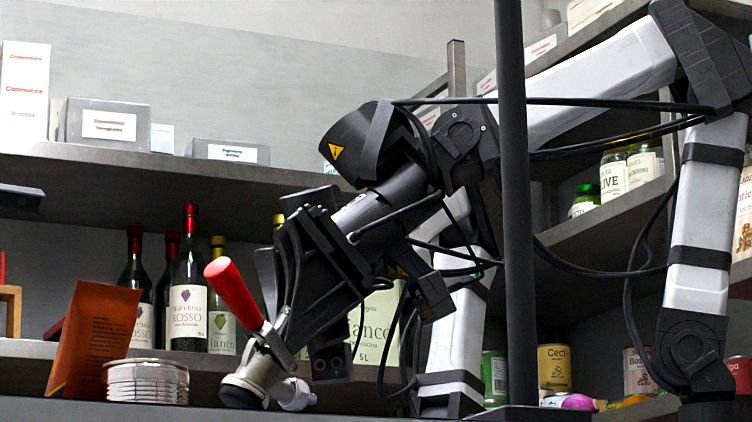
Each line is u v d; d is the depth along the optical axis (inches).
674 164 104.96
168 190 121.97
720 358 54.02
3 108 115.24
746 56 56.27
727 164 56.11
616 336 141.68
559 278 129.24
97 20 136.82
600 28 114.91
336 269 55.53
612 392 141.48
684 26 56.74
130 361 50.37
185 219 120.00
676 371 54.40
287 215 65.29
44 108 116.36
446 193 59.30
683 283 55.27
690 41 56.56
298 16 145.64
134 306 53.00
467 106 57.44
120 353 52.52
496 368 132.80
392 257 57.27
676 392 55.00
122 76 136.70
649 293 135.22
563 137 138.15
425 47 150.91
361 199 57.19
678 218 56.22
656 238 117.38
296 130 142.92
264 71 142.84
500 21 39.78
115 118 117.71
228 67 141.36
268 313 60.81
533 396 37.51
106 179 118.80
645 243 58.42
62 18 135.41
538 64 122.87
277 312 60.93
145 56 138.07
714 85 56.01
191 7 141.08
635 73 57.37
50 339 120.72
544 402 122.85
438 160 56.81
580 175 149.57
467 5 154.14
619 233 115.82
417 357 73.93
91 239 132.22
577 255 121.96
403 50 149.76
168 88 138.36
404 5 150.96
